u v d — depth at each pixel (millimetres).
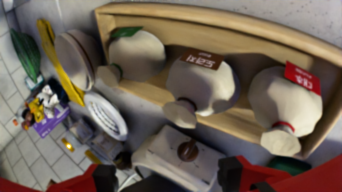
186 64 164
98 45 284
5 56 556
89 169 84
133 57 178
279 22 123
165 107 155
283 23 122
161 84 248
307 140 157
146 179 296
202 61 153
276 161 200
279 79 120
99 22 203
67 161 609
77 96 477
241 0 131
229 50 163
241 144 242
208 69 153
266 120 129
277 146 111
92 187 77
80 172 576
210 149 267
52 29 359
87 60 243
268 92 123
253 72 162
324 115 130
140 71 186
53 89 552
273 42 133
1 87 574
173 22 177
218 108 158
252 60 155
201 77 151
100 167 88
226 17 127
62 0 266
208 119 210
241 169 82
